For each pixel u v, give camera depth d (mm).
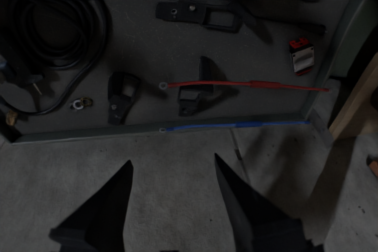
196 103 302
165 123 376
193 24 246
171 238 289
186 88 258
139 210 318
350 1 226
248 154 410
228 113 386
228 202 124
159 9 215
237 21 242
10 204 283
